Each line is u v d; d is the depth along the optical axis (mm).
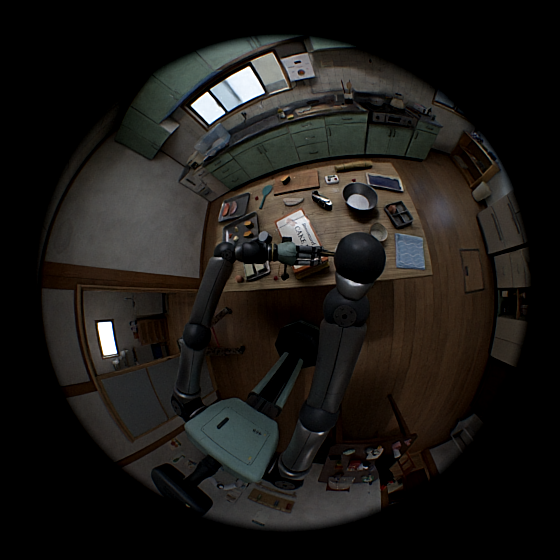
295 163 1486
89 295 873
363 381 1133
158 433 534
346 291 153
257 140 1038
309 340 1170
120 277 801
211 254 2080
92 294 956
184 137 874
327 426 159
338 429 721
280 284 665
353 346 152
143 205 982
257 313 1676
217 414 282
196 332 311
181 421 983
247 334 1718
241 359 1744
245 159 1333
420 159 768
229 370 1832
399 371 973
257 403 542
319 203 593
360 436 953
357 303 149
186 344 314
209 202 2231
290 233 560
